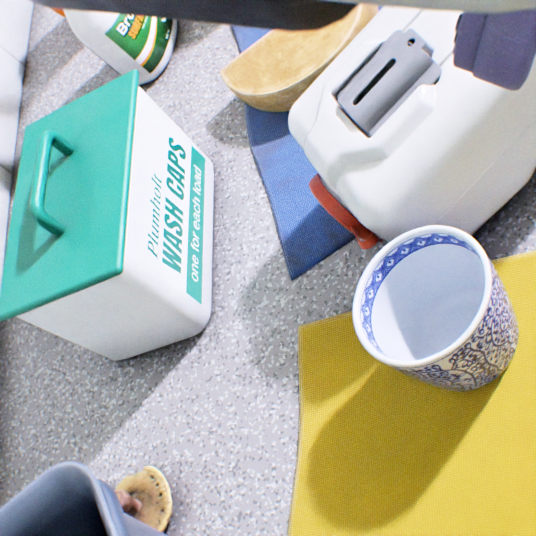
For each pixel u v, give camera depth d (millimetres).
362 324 575
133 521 567
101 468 735
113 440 741
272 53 781
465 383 570
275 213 746
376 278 589
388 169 581
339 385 647
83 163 717
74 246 680
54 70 1021
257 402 680
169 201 726
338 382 649
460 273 600
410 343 608
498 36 132
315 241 712
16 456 794
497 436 568
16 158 987
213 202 792
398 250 586
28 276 695
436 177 578
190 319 719
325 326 674
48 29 1070
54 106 989
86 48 1005
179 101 875
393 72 587
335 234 705
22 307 685
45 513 564
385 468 601
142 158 710
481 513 552
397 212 584
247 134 805
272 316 706
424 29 599
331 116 613
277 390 675
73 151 730
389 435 610
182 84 884
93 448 749
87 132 731
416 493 581
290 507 626
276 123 790
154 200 708
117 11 58
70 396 788
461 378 561
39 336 843
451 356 534
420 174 575
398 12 617
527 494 541
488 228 636
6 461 799
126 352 754
